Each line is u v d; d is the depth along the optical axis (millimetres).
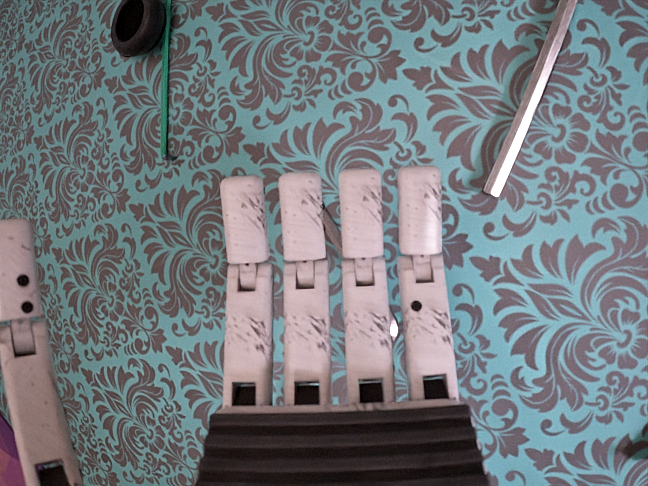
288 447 107
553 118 193
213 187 268
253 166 257
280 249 251
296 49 245
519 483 200
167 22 280
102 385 315
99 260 311
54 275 335
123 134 300
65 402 336
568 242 192
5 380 103
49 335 341
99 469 323
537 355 198
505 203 203
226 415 117
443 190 215
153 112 288
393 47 223
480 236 208
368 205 142
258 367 137
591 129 186
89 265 316
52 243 335
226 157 264
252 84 257
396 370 225
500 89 202
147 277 292
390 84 224
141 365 297
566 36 189
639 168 178
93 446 324
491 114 205
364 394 134
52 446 101
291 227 145
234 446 108
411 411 114
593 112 186
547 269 196
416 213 142
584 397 188
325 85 238
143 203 292
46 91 340
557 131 193
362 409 120
